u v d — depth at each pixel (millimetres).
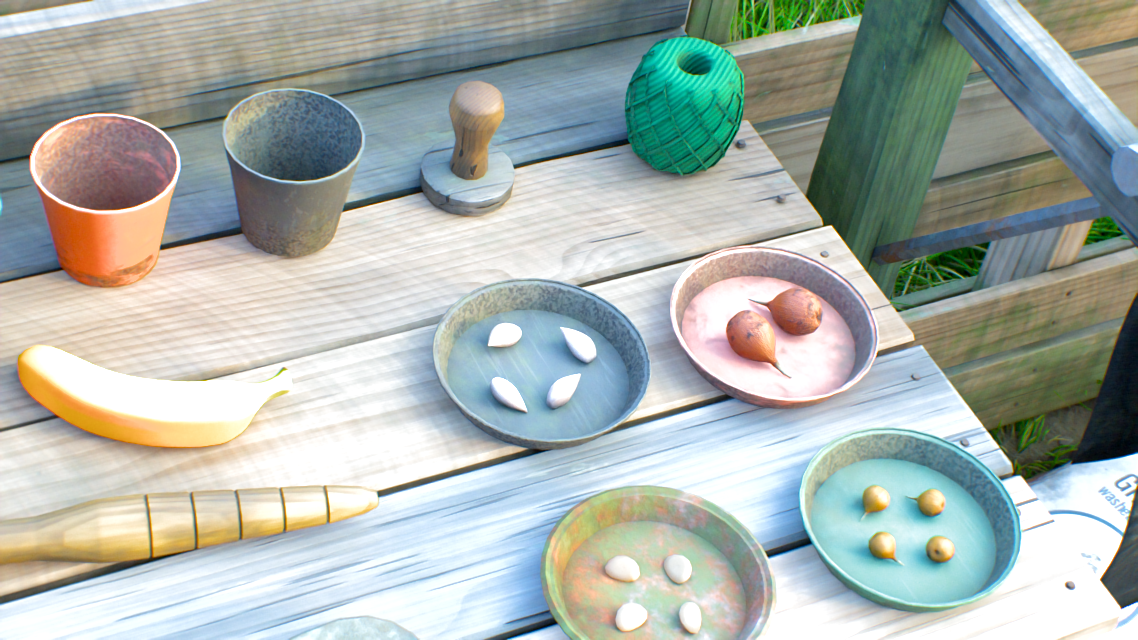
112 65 1412
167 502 1215
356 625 1195
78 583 1210
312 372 1344
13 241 1387
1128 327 1648
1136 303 1628
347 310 1390
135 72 1426
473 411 1337
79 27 1378
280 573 1235
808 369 1404
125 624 1196
